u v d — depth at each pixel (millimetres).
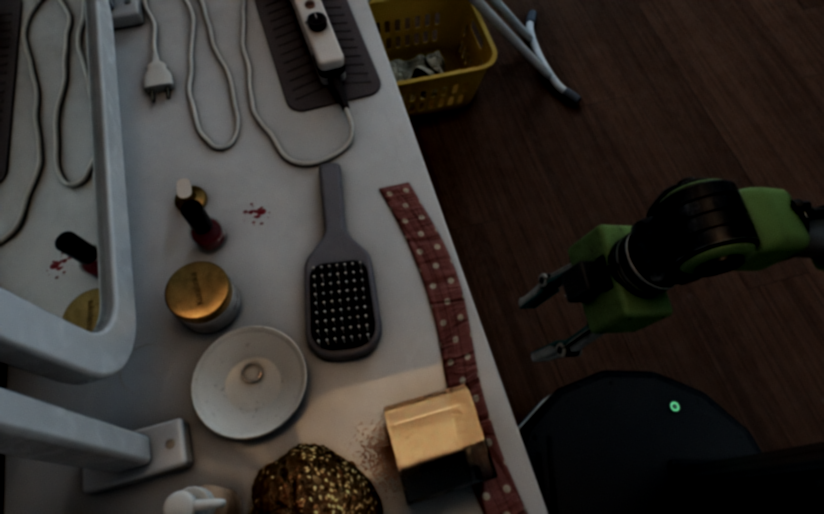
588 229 1526
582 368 1357
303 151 664
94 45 575
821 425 1324
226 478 506
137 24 736
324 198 620
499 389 552
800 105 1756
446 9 1668
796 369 1381
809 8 1953
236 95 696
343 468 490
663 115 1713
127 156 650
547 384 1336
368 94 703
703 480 924
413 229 623
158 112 680
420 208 635
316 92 700
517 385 1332
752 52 1847
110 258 474
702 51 1839
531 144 1643
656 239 486
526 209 1545
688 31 1876
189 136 666
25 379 536
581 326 1404
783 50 1858
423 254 611
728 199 434
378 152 669
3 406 307
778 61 1835
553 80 1718
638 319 520
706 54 1834
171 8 756
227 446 518
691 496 959
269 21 749
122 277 479
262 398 534
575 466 1011
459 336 572
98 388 535
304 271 585
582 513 978
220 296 531
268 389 538
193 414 529
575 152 1637
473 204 1544
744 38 1874
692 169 1630
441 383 552
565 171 1606
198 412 509
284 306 579
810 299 1465
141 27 739
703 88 1769
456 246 1485
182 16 750
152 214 619
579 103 1719
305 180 647
